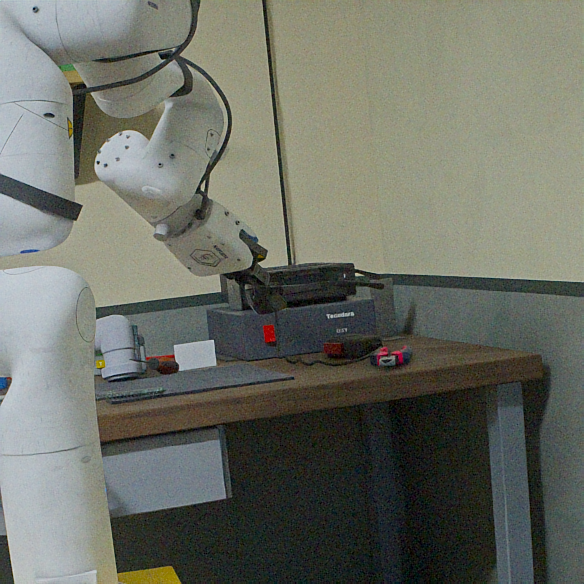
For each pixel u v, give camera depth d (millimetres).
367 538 2432
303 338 2077
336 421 2377
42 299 1108
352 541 2423
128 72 1334
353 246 2338
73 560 1155
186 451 1689
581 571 1846
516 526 1879
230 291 2152
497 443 1861
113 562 1196
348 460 2396
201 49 2192
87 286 1147
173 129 1507
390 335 2207
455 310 2110
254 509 2351
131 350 1930
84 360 1144
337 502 2401
